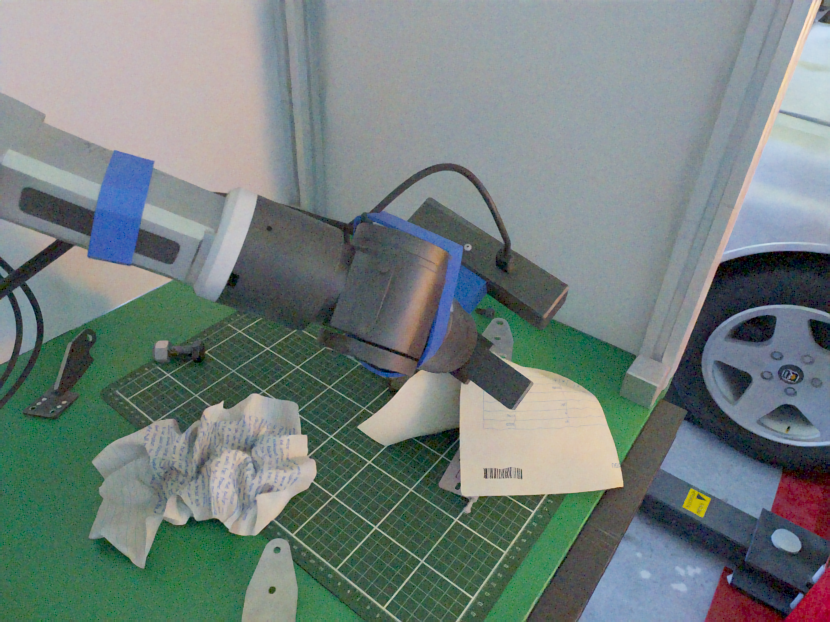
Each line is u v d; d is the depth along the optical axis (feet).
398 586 1.537
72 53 1.956
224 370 2.174
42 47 1.878
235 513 1.609
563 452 1.794
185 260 0.898
